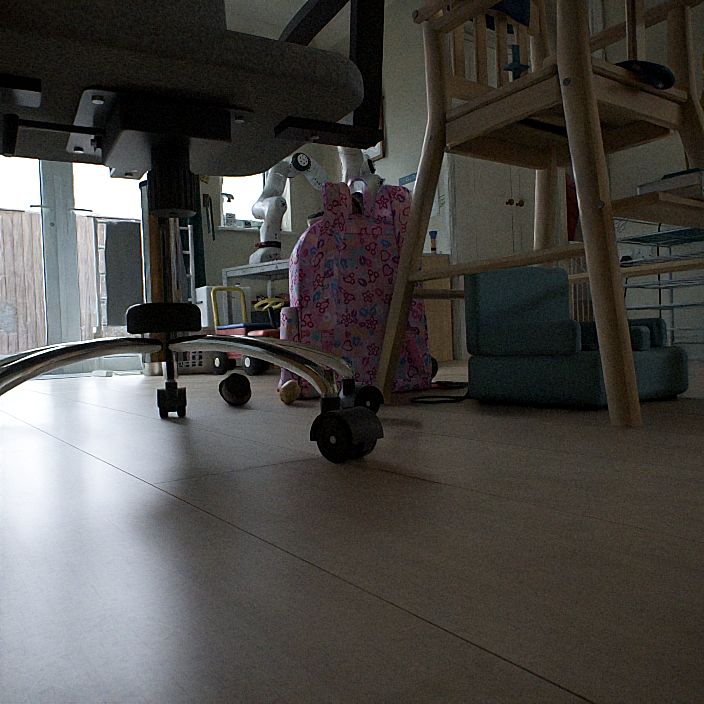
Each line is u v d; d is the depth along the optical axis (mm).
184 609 308
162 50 663
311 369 698
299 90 772
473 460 652
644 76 1080
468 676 236
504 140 1343
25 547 418
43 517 494
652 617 279
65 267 3856
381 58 918
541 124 1251
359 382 1499
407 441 793
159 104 758
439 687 230
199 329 883
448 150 1248
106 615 304
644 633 264
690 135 1172
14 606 320
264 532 430
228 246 4354
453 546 385
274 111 838
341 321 1483
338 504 496
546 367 1079
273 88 763
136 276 3551
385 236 1530
